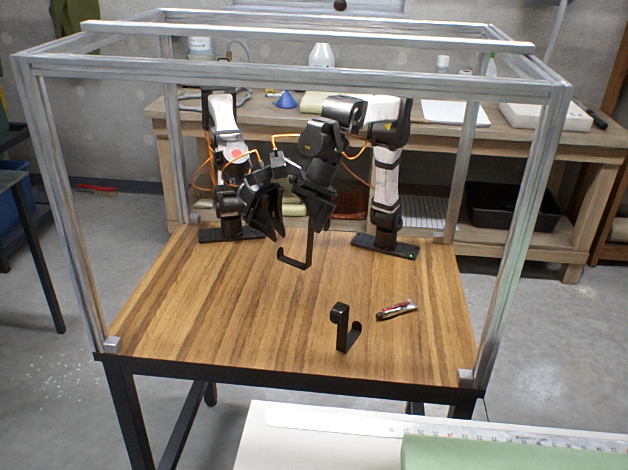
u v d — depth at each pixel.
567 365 2.235
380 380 1.045
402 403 2.024
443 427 0.877
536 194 0.798
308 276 1.352
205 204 2.884
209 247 1.460
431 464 0.760
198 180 3.208
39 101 0.799
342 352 1.110
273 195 1.184
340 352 1.110
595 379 2.167
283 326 1.177
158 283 1.303
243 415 1.947
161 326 1.163
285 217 2.828
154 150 3.364
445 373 1.066
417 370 1.071
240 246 1.470
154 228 3.139
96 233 3.065
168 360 1.074
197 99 2.603
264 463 0.808
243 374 1.074
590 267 2.923
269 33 0.920
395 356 1.105
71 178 3.531
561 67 2.858
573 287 2.747
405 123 1.214
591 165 3.029
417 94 0.733
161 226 3.163
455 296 1.298
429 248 1.495
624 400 2.070
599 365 2.240
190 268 1.366
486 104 2.703
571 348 2.330
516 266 0.870
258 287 1.303
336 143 0.997
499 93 0.728
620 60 2.731
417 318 1.218
